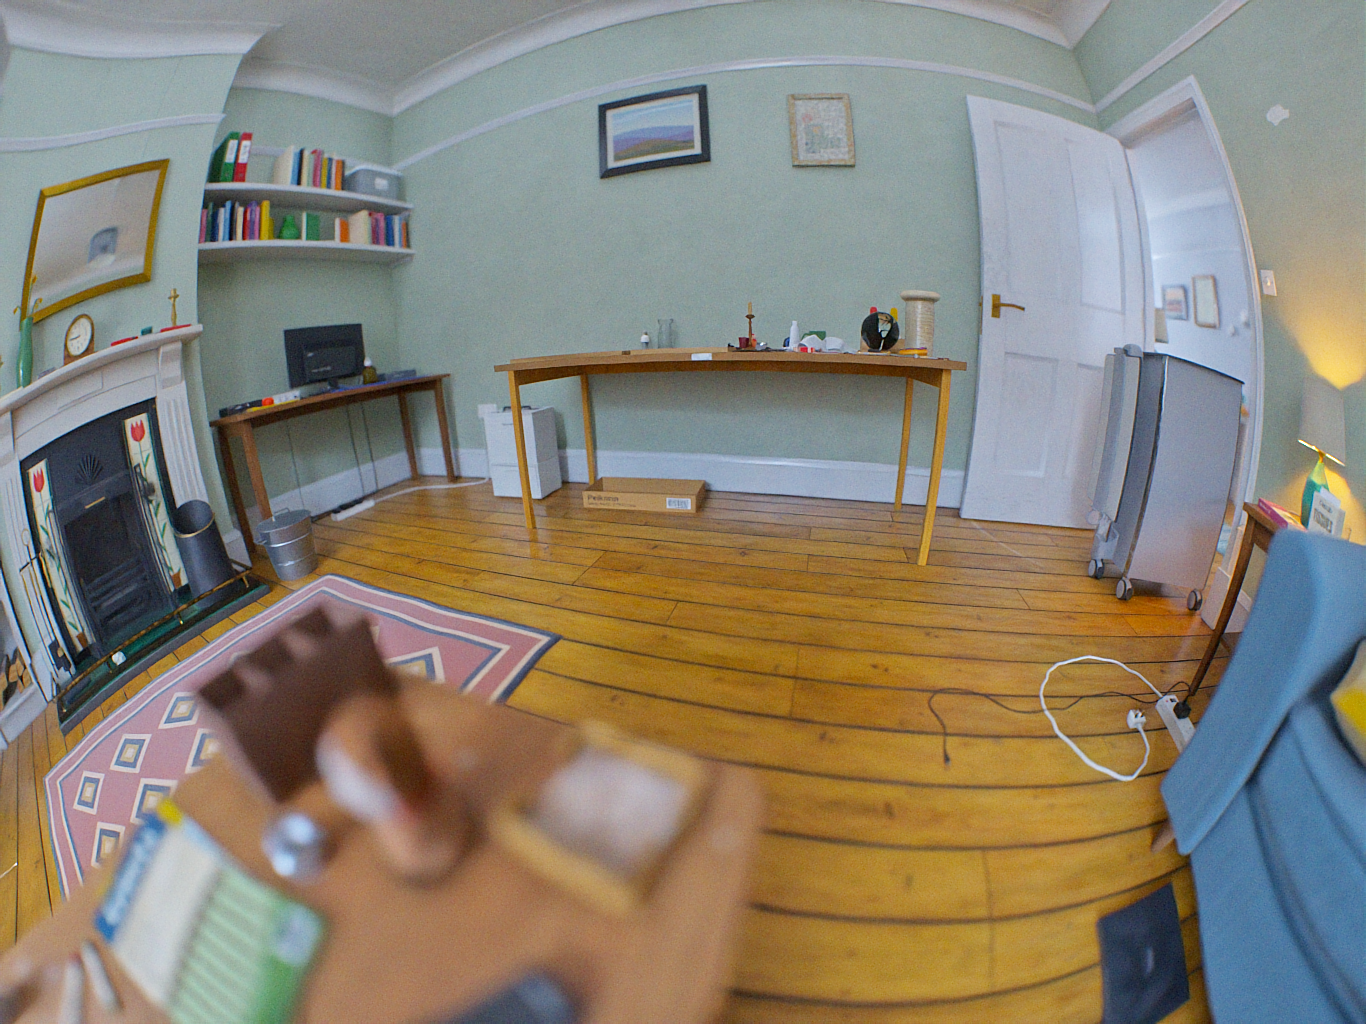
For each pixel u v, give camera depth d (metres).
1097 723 0.742
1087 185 1.218
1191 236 1.911
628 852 0.268
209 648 1.076
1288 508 0.469
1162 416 0.947
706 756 0.381
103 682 0.686
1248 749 0.201
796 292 2.030
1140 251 1.235
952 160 1.549
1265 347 0.500
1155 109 0.551
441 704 0.439
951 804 0.670
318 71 1.423
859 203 1.782
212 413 1.663
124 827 0.335
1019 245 1.478
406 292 2.695
